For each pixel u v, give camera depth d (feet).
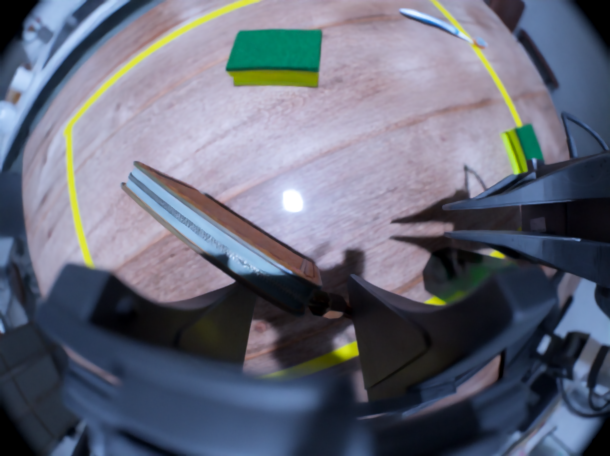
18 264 3.256
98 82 0.704
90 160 0.740
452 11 0.747
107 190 0.757
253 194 0.786
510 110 0.800
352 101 0.777
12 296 3.440
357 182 0.796
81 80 0.687
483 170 0.812
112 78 0.711
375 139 0.789
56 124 0.696
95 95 0.710
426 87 0.781
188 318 0.185
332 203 0.798
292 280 0.329
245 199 0.786
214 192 0.780
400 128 0.789
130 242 0.777
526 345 0.781
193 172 0.772
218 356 0.241
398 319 0.221
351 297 0.430
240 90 0.759
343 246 0.808
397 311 0.231
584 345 0.350
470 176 0.811
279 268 0.326
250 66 0.624
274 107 0.769
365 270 0.816
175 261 0.789
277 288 0.329
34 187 0.710
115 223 0.768
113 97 0.723
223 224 0.339
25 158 0.677
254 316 0.812
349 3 0.738
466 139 0.801
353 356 0.837
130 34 0.688
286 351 0.825
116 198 0.762
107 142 0.741
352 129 0.784
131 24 0.678
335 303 0.362
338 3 0.737
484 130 0.802
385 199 0.804
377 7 0.743
